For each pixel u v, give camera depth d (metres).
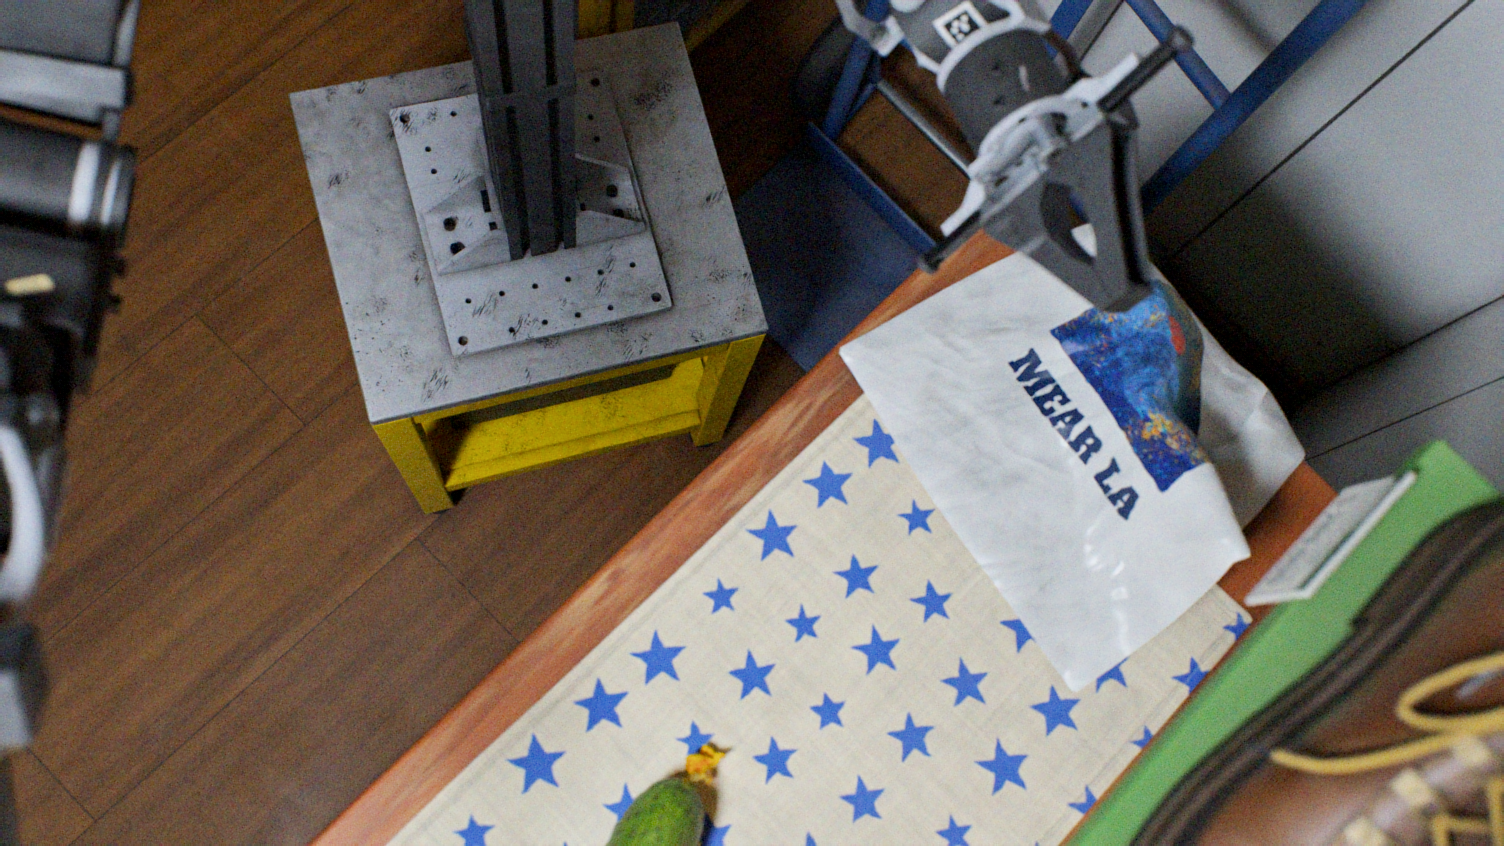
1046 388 0.940
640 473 1.716
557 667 0.866
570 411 1.570
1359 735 0.506
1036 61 0.704
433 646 1.639
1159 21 1.221
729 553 0.894
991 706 0.892
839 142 1.850
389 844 0.830
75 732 1.573
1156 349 0.904
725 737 0.867
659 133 1.310
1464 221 1.413
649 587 0.884
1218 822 0.524
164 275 1.701
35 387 0.561
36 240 0.565
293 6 1.799
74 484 1.633
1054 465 0.924
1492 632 0.497
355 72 1.790
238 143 1.750
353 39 1.799
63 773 1.562
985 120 0.705
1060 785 0.886
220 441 1.664
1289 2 1.378
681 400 1.588
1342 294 1.630
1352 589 0.600
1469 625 0.510
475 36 0.910
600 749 0.857
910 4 0.726
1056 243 0.694
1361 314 1.630
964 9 0.724
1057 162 0.693
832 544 0.903
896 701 0.885
